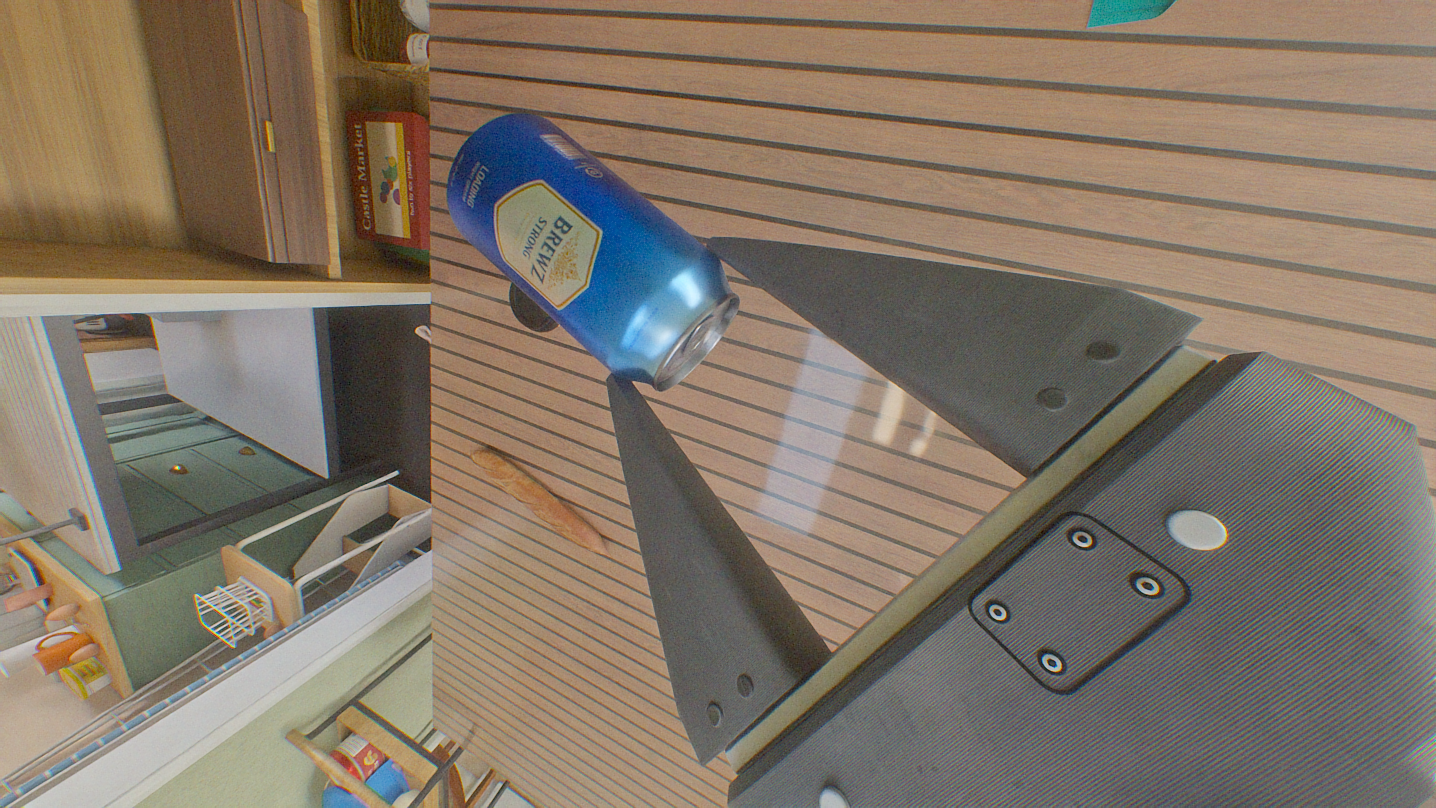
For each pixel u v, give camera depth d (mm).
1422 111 307
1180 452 62
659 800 818
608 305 138
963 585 74
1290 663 51
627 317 136
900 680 74
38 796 867
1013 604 68
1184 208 363
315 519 1806
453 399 751
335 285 680
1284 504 55
